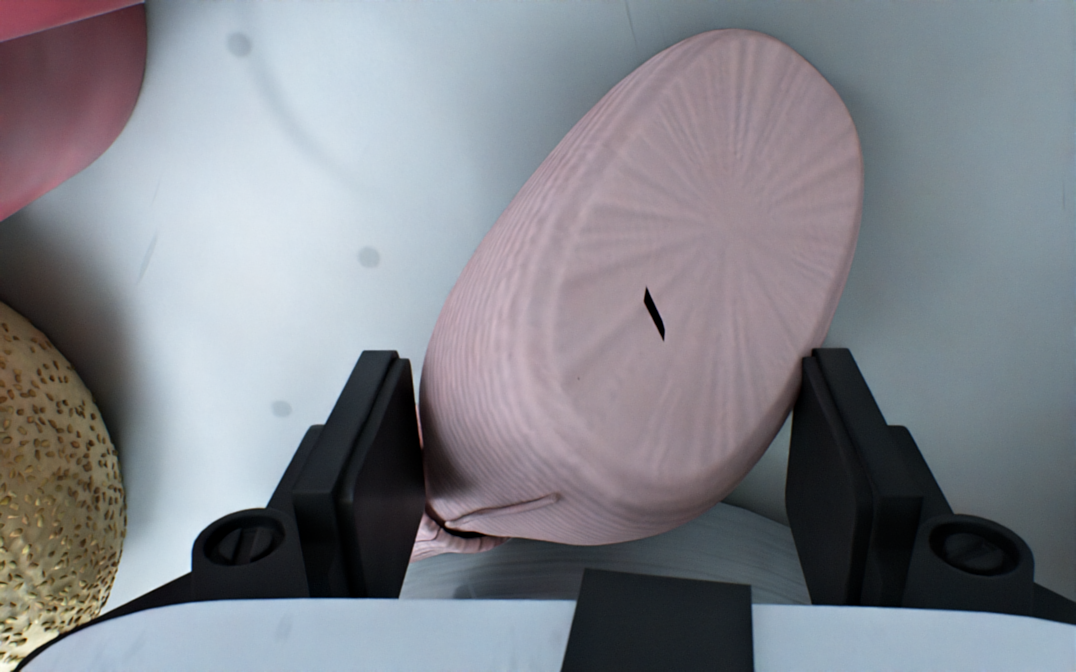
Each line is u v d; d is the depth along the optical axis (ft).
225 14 0.596
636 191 0.440
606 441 0.385
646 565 0.651
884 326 0.685
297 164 0.642
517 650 0.233
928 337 0.688
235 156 0.641
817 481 0.424
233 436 0.751
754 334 0.445
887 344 0.692
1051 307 0.673
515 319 0.396
